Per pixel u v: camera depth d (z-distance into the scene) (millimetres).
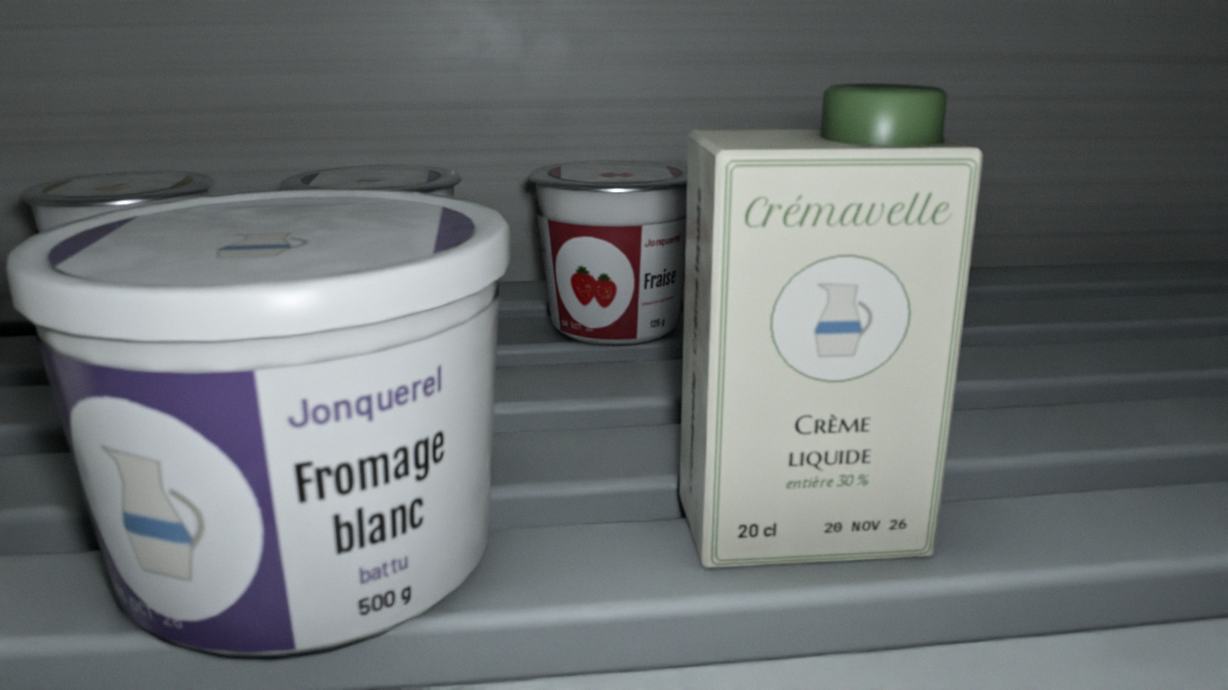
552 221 392
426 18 483
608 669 233
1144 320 442
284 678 223
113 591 233
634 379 369
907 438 235
